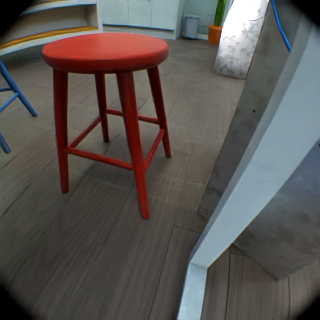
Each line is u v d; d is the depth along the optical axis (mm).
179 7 2565
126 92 360
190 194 654
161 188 664
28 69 1518
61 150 501
